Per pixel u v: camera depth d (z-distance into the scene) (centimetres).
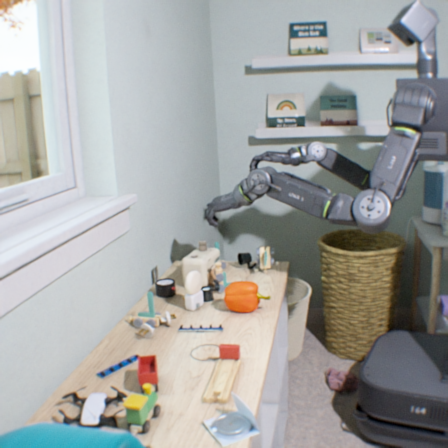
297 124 213.0
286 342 153.0
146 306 119.1
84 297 97.7
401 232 220.9
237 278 135.8
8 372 70.7
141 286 130.1
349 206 111.6
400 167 109.1
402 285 227.1
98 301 104.1
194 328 104.6
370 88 207.4
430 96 109.6
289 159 152.2
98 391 81.1
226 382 80.6
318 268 233.6
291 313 196.5
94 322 101.8
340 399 174.0
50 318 84.2
